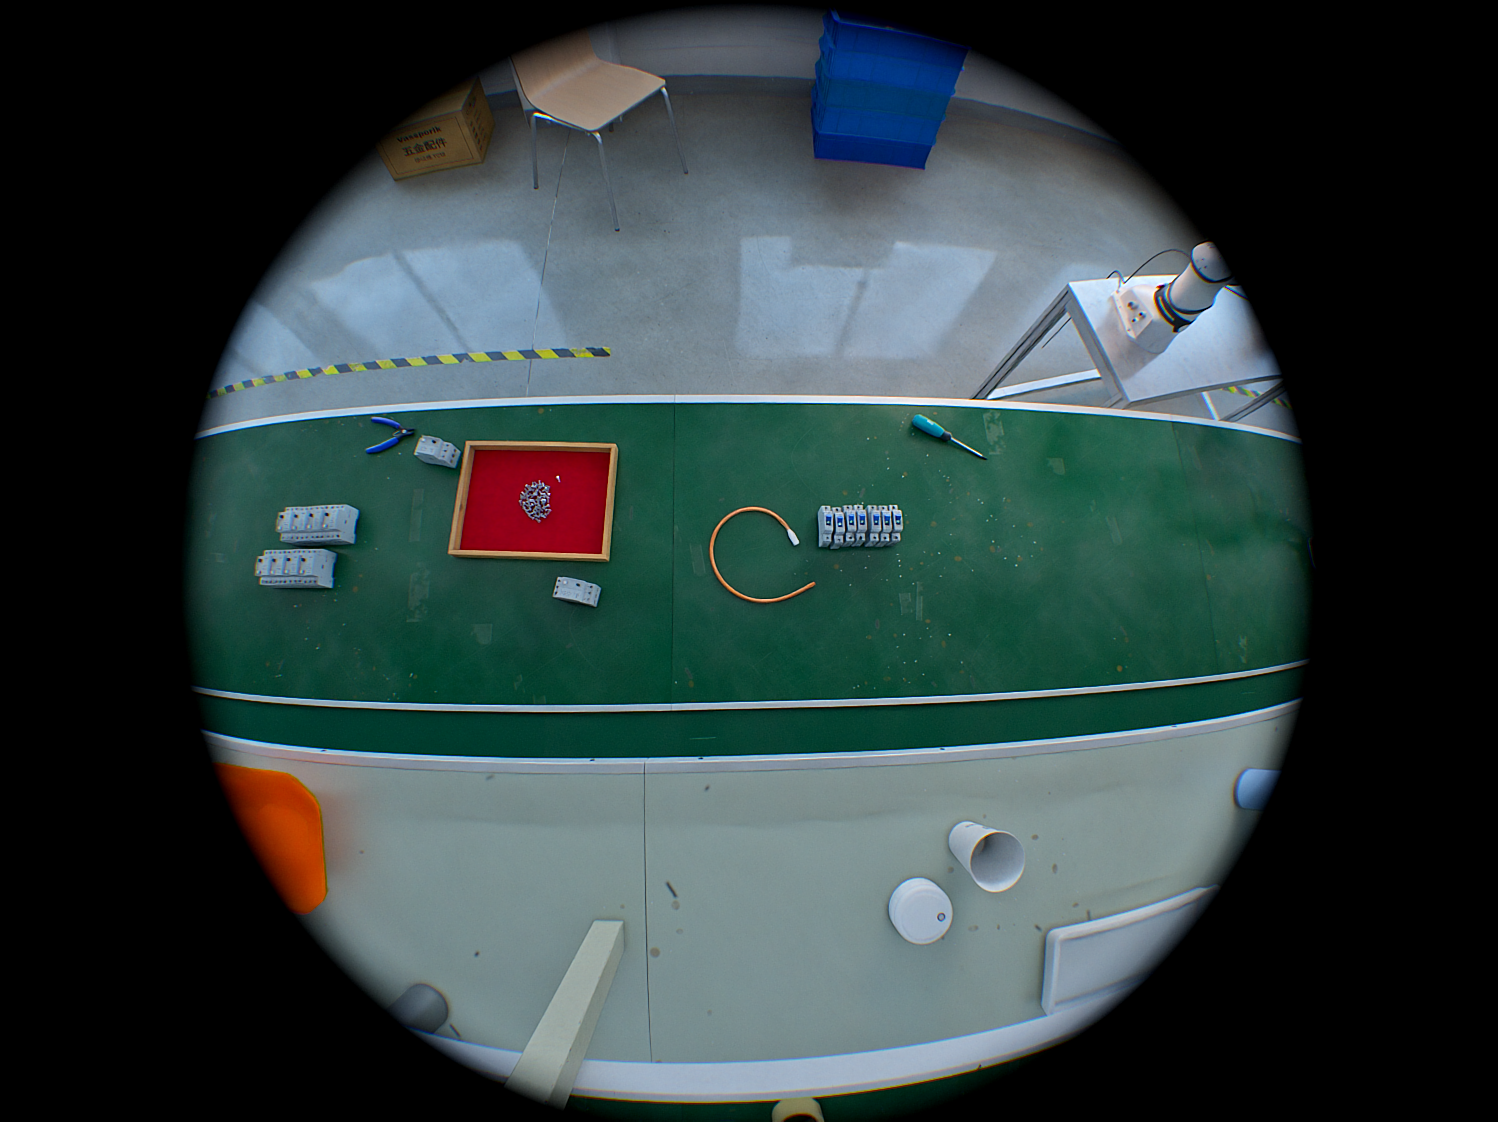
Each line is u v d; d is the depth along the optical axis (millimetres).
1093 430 1172
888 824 652
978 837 580
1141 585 1096
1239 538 1137
